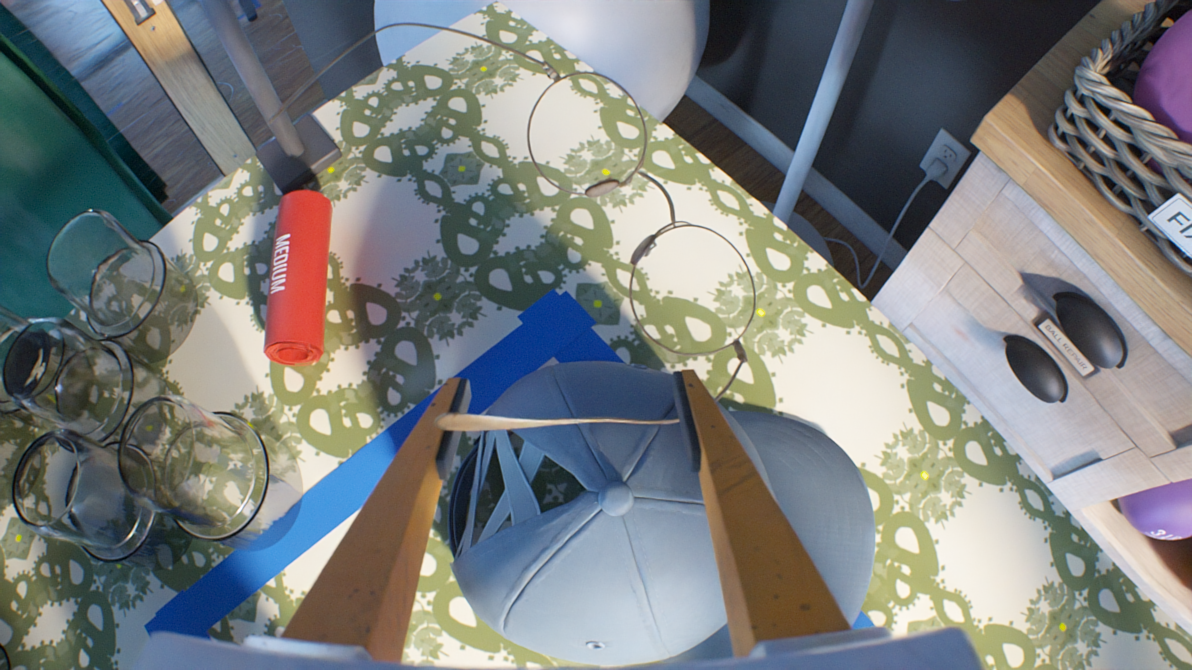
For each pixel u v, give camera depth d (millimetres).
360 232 489
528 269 472
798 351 443
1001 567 377
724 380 436
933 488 402
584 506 277
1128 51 441
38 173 842
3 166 792
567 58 555
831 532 372
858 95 1160
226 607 380
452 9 932
